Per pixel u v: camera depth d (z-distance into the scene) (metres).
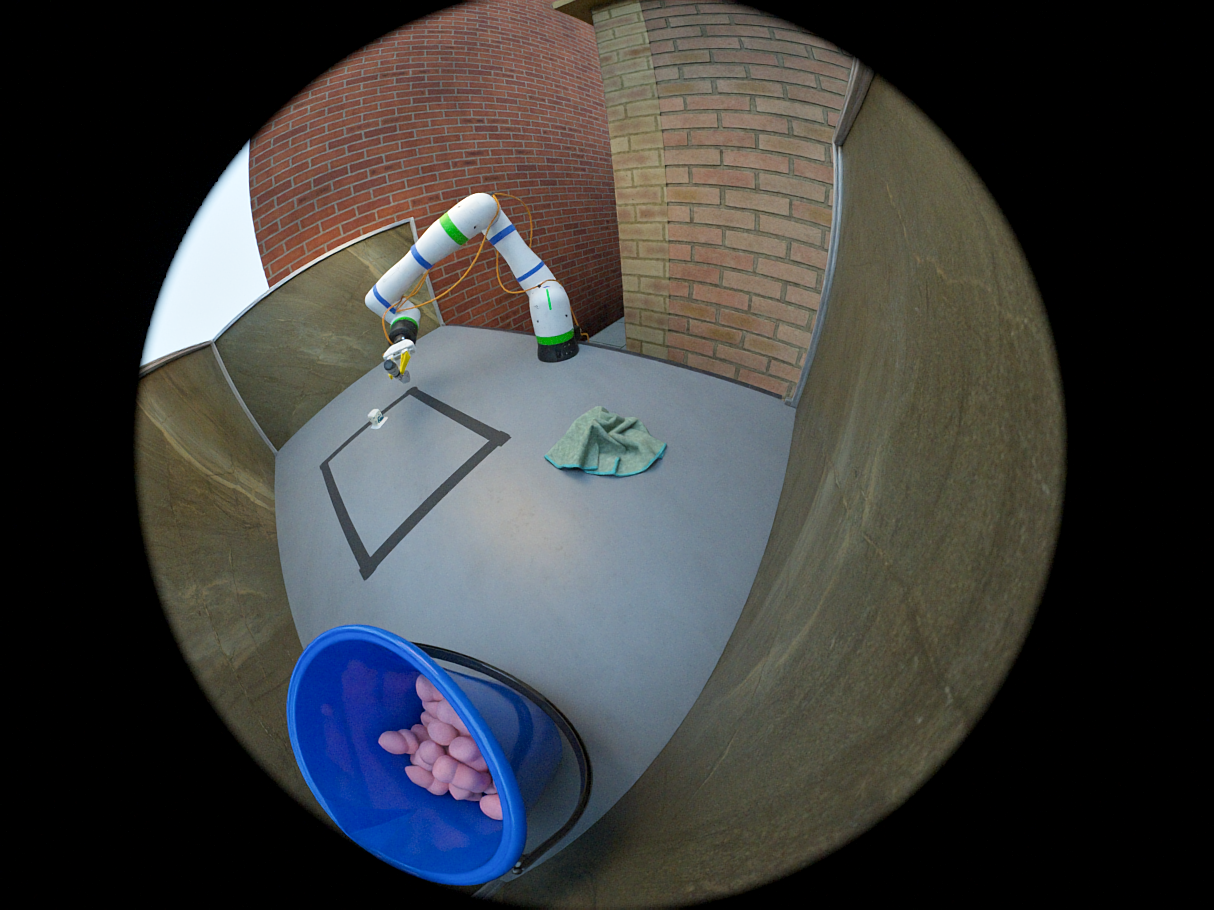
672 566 0.455
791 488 0.441
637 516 0.532
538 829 0.138
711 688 0.274
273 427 0.819
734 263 0.791
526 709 0.244
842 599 0.125
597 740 0.264
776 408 0.713
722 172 0.577
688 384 0.817
